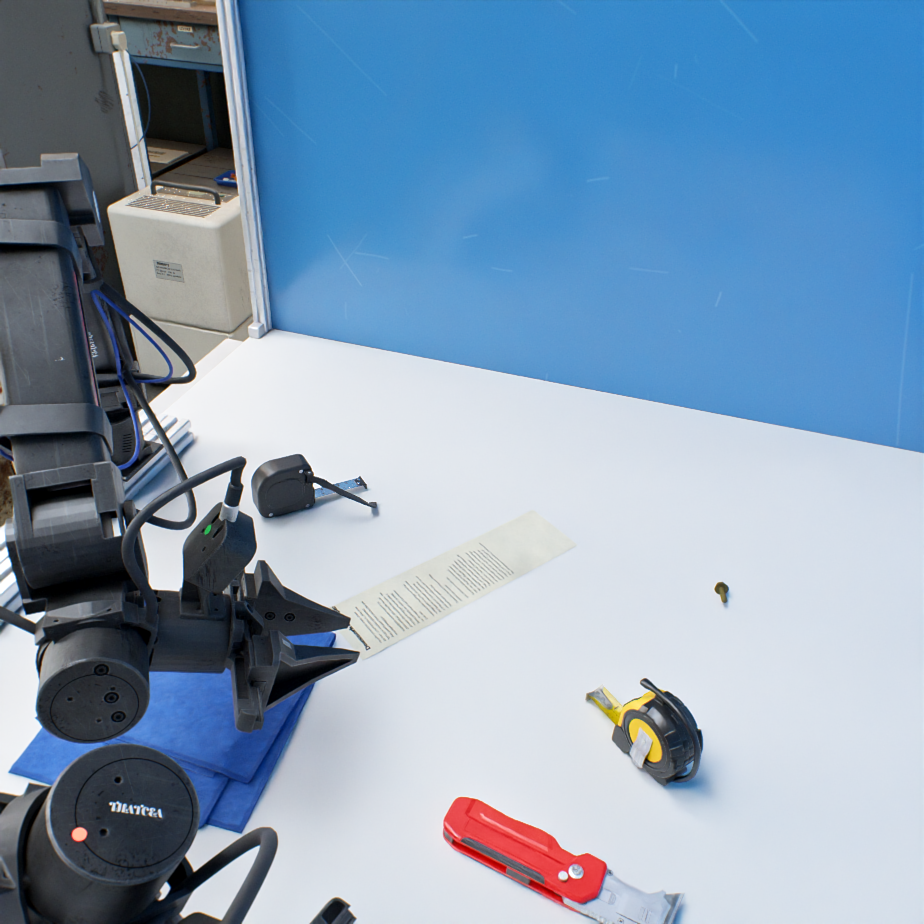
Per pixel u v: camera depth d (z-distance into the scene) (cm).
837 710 71.9
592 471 98.9
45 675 47.4
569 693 72.0
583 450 102.4
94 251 236.4
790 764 67.2
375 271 114.2
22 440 50.3
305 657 58.2
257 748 65.6
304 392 110.5
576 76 92.6
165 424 97.4
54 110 211.1
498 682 72.6
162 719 66.9
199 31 316.8
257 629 59.5
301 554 84.8
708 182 94.8
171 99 407.2
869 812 64.1
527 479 97.0
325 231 113.0
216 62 321.9
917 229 91.1
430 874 58.5
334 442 101.3
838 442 106.7
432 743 67.3
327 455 99.0
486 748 67.1
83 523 50.3
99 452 51.7
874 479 100.3
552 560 85.8
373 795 63.3
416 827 61.3
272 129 106.9
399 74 98.2
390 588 81.3
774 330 102.3
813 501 96.2
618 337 109.0
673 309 104.6
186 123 412.3
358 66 99.1
